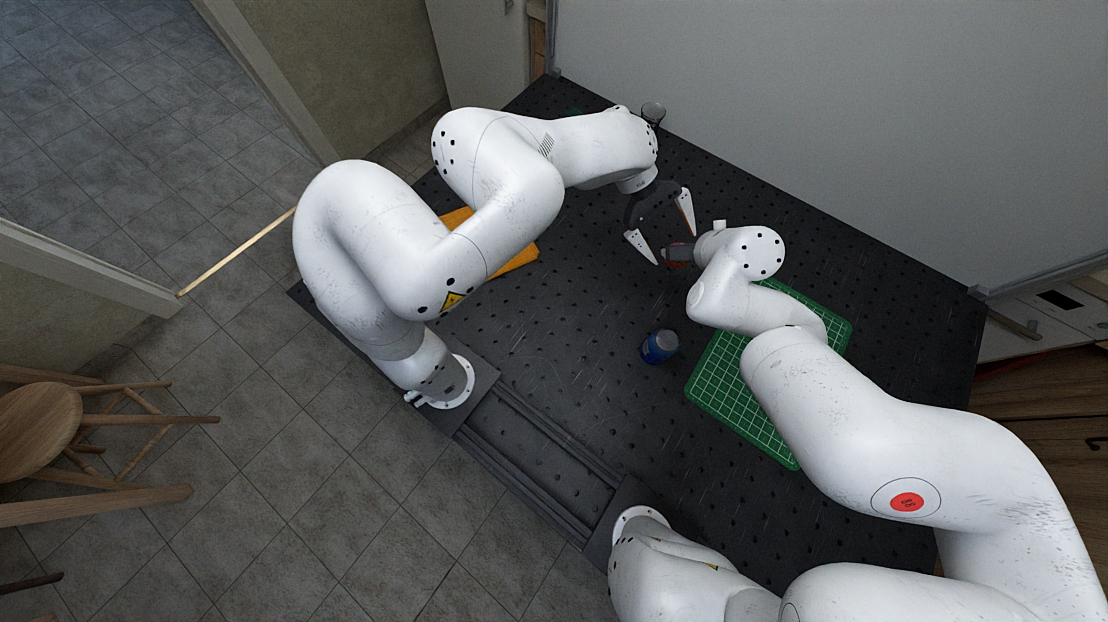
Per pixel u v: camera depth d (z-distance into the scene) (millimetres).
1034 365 1288
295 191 2010
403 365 523
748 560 727
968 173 832
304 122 1667
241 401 1539
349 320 360
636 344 908
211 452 1454
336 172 312
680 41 997
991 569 233
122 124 2169
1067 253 831
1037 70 663
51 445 1051
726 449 813
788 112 965
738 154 1140
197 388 1554
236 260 1818
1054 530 214
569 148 410
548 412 831
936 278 1024
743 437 824
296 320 1698
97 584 1268
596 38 1140
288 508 1384
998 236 886
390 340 419
